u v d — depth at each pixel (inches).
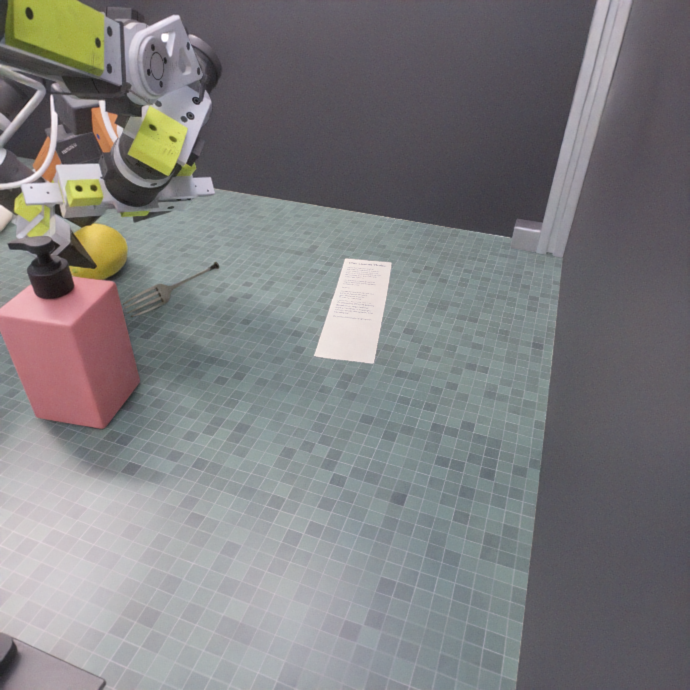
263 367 25.20
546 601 13.29
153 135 18.56
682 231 9.04
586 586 9.88
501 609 16.43
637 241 12.50
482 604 16.55
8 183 25.72
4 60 14.74
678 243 9.12
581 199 30.14
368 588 16.88
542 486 18.91
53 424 22.08
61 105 22.40
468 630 15.92
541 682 11.67
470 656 15.34
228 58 36.03
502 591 16.88
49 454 20.84
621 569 8.10
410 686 14.70
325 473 20.40
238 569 17.29
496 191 34.94
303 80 35.19
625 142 18.08
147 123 18.72
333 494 19.66
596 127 29.68
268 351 26.14
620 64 25.56
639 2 23.37
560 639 10.89
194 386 24.07
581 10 28.36
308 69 34.70
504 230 36.15
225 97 37.59
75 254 27.12
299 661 15.15
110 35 15.50
